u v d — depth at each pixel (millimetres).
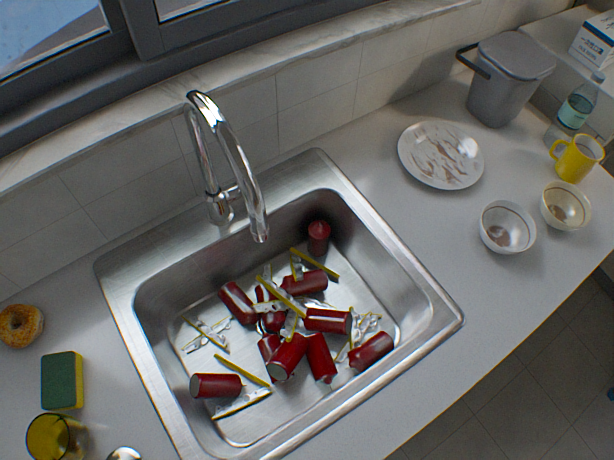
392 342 796
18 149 556
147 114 588
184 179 758
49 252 679
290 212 839
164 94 611
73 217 656
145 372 633
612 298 1601
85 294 702
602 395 1394
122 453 562
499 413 1377
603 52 835
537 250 767
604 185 861
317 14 704
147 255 744
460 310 698
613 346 1497
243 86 645
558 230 793
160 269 730
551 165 885
